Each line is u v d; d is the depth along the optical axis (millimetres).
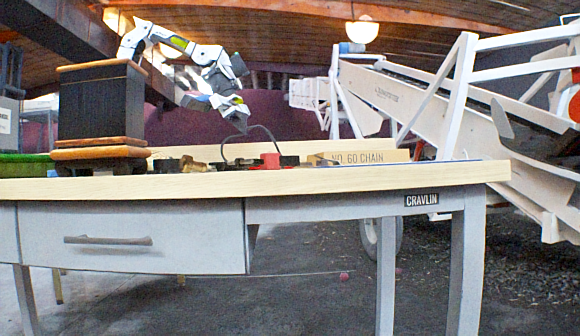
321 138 12919
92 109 547
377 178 501
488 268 2236
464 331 537
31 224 526
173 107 16097
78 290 2182
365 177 501
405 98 3793
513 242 2813
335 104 6686
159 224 532
